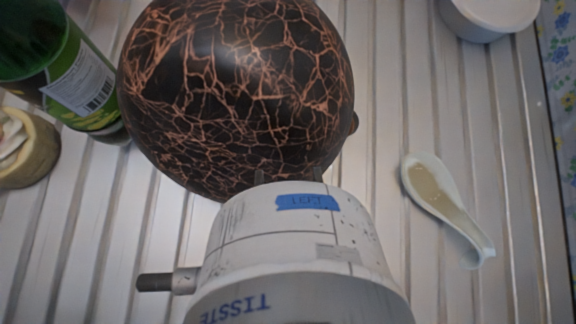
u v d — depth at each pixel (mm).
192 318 81
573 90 322
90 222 288
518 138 337
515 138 337
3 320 263
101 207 292
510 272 303
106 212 291
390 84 343
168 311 276
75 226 286
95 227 287
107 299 272
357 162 318
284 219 109
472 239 274
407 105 339
